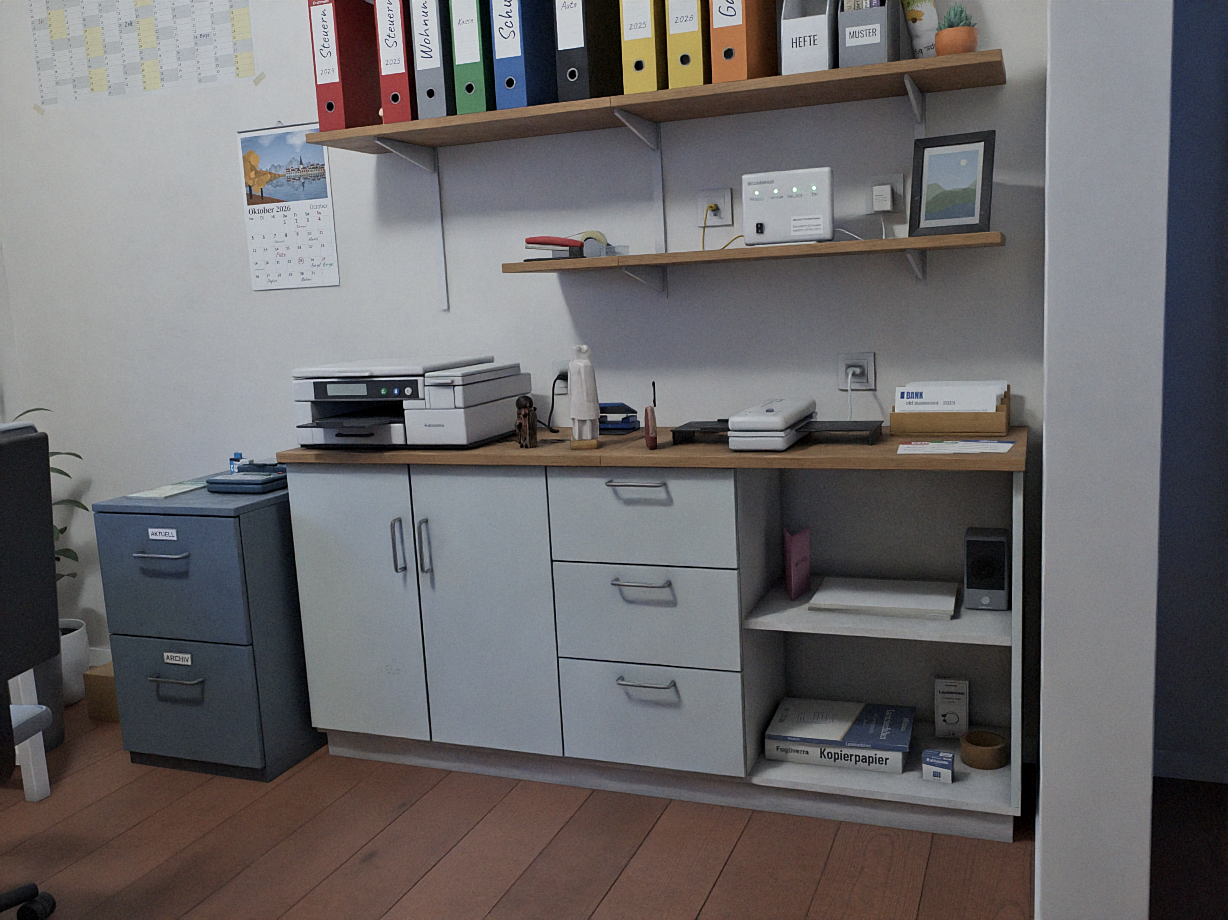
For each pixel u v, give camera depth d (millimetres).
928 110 2381
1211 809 2271
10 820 2502
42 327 3430
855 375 2526
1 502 1730
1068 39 1430
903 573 2547
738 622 2270
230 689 2598
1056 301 1487
